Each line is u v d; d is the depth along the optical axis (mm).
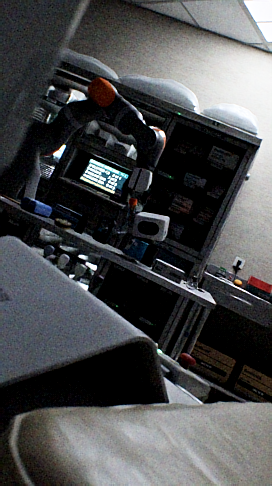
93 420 259
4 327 416
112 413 283
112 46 4153
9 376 344
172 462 253
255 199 3778
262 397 3185
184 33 4029
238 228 3784
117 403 501
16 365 358
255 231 3755
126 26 4144
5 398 394
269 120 3814
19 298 477
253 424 398
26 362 363
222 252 3792
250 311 3143
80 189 3233
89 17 4224
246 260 3748
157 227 1922
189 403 621
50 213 2131
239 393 3228
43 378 474
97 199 3276
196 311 2283
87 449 224
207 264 3807
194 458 272
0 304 461
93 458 218
